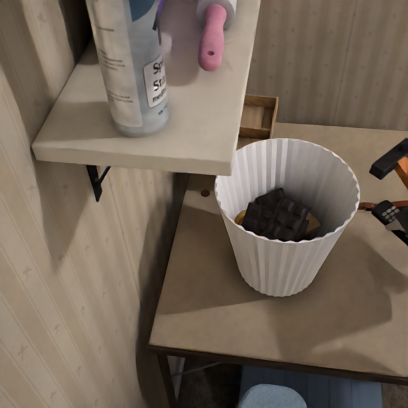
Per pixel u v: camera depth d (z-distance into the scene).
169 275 1.176
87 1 0.456
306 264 1.002
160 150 0.538
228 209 1.089
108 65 0.493
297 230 1.034
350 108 1.961
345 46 1.772
